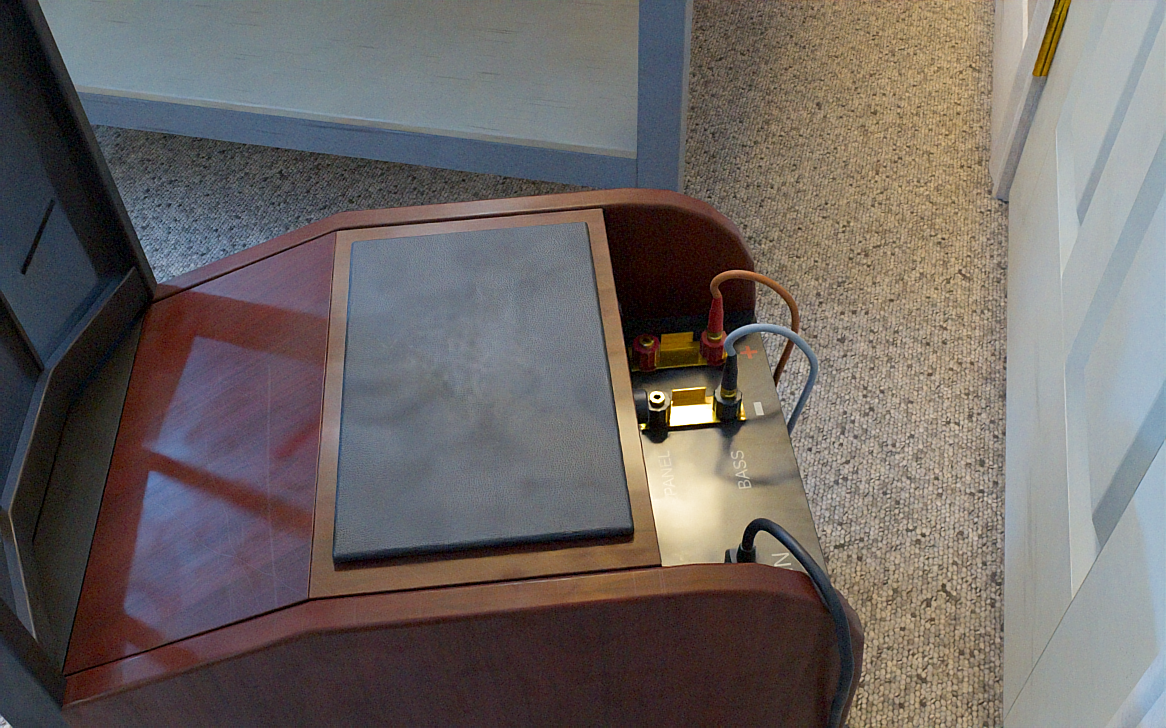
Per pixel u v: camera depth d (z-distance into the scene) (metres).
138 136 1.608
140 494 0.683
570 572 0.586
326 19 1.362
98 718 0.610
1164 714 0.560
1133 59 0.929
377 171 1.537
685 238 0.810
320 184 1.522
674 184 1.192
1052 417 0.986
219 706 0.613
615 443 0.634
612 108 1.222
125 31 1.358
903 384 1.253
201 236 1.458
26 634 0.566
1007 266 1.375
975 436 1.202
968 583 1.083
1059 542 0.888
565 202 0.785
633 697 0.652
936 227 1.426
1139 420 0.745
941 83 1.634
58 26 1.370
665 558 0.722
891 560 1.103
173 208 1.498
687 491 0.757
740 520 0.740
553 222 0.773
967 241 1.407
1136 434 0.748
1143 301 0.782
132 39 1.345
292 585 0.590
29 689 0.580
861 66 1.669
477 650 0.594
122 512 0.680
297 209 1.488
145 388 0.748
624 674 0.629
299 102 1.248
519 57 1.294
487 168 1.236
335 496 0.623
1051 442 0.973
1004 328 1.306
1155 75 0.846
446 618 0.570
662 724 0.682
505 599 0.576
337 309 0.722
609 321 0.708
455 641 0.585
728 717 0.683
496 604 0.574
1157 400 0.720
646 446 0.784
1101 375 0.857
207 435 0.693
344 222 0.778
